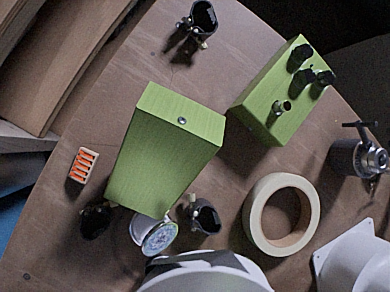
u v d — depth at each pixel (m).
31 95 0.557
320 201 0.344
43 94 0.561
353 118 0.317
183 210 0.320
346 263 0.324
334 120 0.314
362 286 0.302
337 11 1.049
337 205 0.350
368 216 0.365
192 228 0.313
